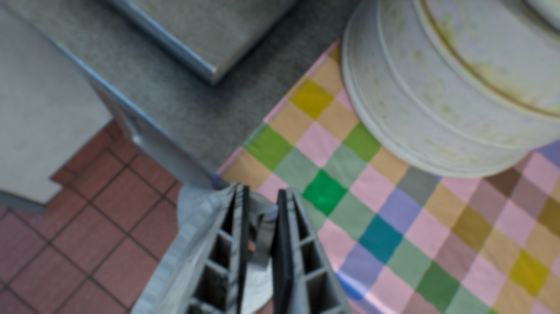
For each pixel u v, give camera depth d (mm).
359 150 419
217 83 415
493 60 268
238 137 402
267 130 408
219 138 398
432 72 315
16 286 1096
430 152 394
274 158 401
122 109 886
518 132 321
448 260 402
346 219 396
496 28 252
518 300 403
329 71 440
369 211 402
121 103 408
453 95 314
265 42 438
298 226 98
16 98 769
